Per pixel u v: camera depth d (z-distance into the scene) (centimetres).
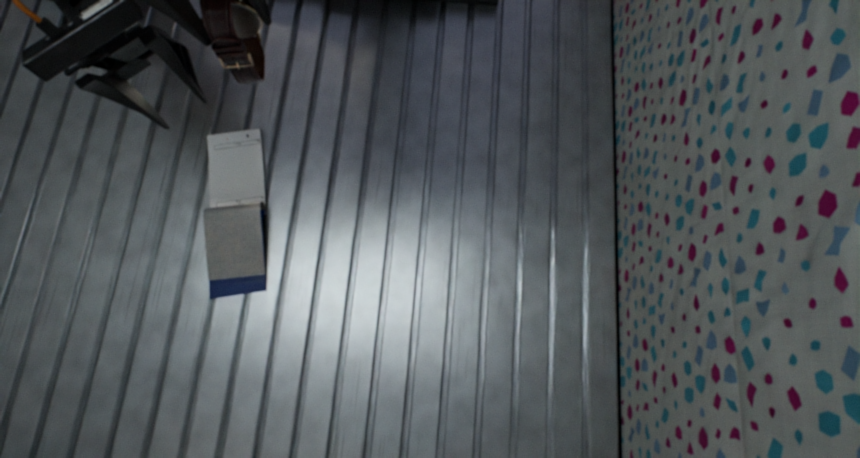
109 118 71.4
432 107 74.0
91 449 59.9
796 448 31.9
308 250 66.7
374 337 63.8
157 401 62.5
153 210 67.9
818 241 31.3
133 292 64.9
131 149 70.2
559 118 72.5
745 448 37.0
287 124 71.6
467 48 76.7
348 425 61.0
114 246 66.5
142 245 66.6
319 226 67.6
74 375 62.1
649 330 55.5
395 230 67.6
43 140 70.4
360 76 73.8
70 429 60.4
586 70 75.6
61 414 60.9
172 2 32.2
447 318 65.8
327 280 65.7
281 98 73.3
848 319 28.6
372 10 76.9
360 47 75.1
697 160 47.5
